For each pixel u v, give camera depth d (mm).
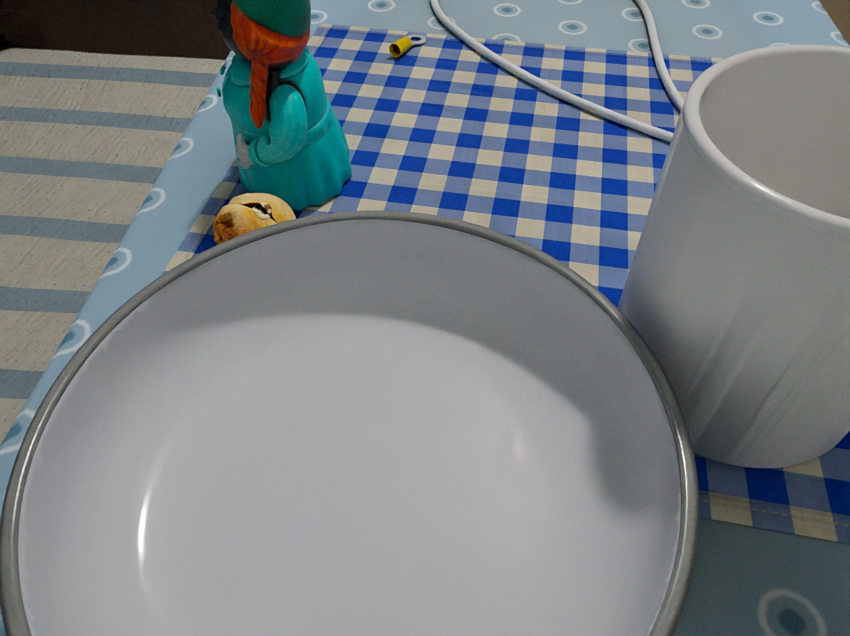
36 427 170
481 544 187
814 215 141
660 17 414
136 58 1054
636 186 304
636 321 206
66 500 177
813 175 213
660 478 176
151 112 952
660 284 188
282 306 232
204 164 315
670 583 146
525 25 407
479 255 224
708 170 156
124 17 1780
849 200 211
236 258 217
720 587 187
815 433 193
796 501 204
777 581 189
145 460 199
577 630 168
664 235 181
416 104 348
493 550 186
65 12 1769
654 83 362
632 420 193
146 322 204
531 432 209
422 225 223
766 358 172
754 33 400
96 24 1793
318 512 193
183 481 199
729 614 183
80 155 884
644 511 179
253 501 195
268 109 261
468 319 233
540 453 204
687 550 150
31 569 155
